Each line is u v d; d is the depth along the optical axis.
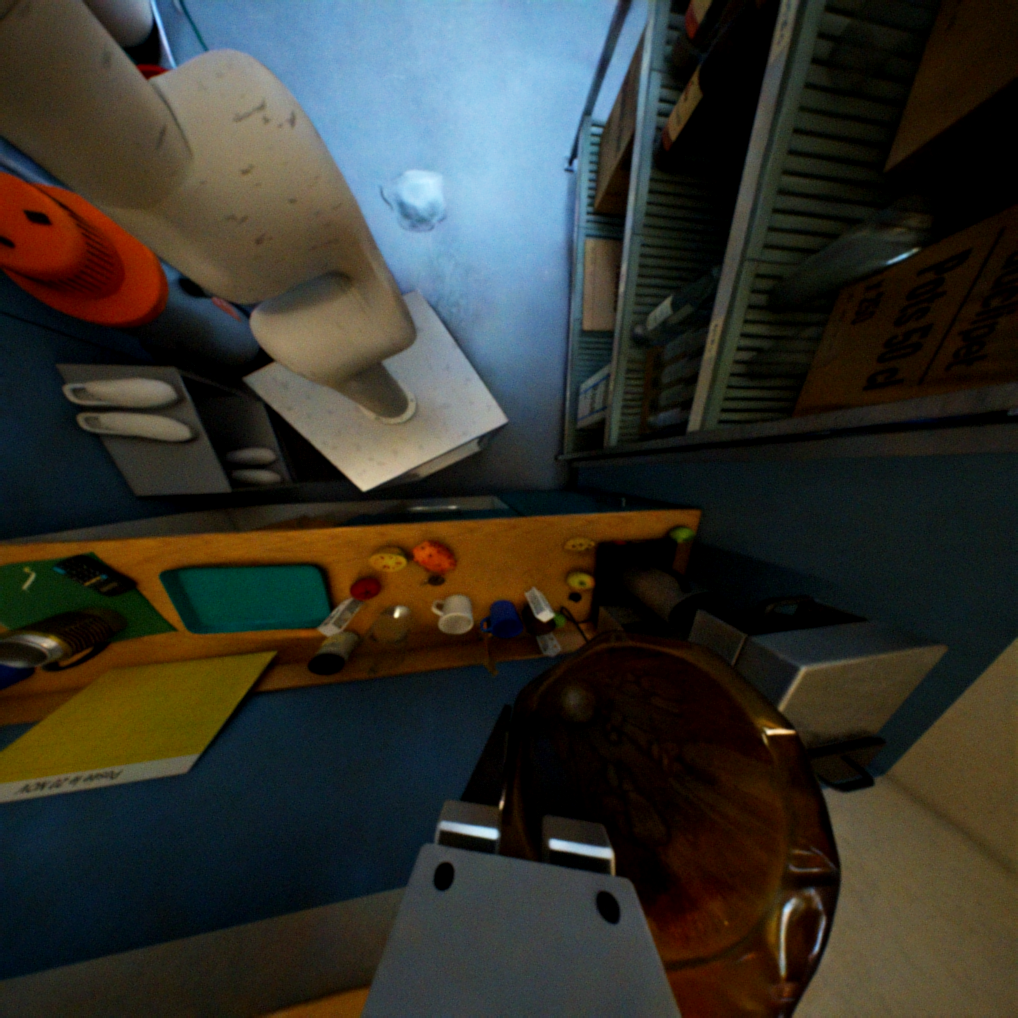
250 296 0.204
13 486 0.634
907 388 0.399
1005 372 0.327
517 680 0.586
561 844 0.085
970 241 0.344
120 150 0.127
